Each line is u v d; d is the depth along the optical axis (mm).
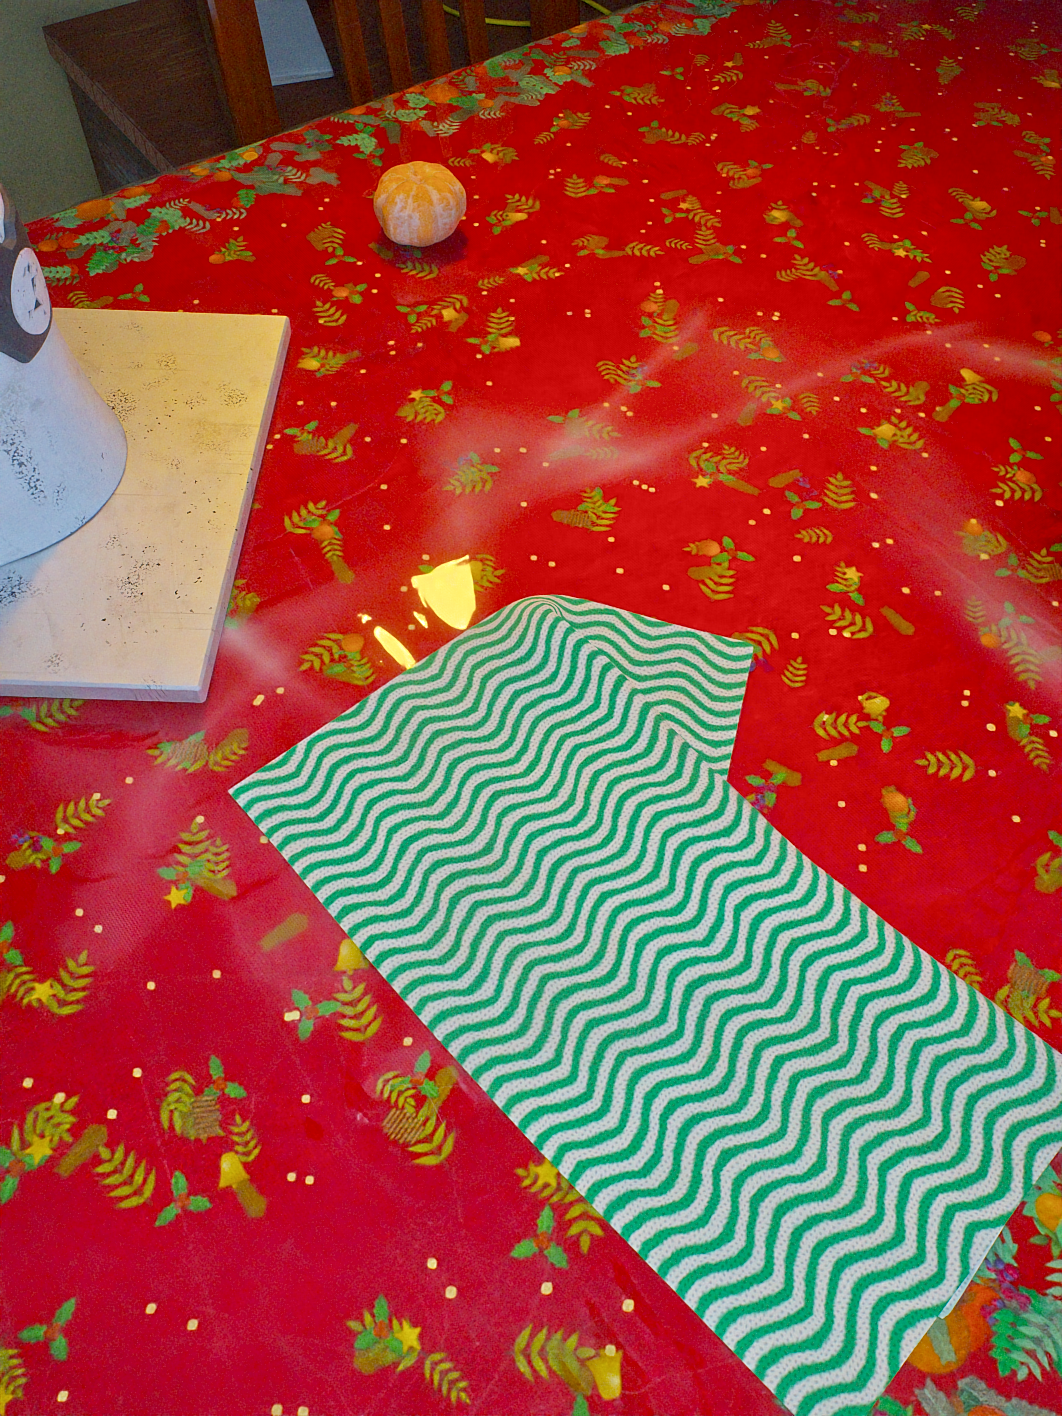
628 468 639
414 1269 404
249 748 527
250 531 606
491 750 528
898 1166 424
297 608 576
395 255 751
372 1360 387
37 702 540
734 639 569
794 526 617
